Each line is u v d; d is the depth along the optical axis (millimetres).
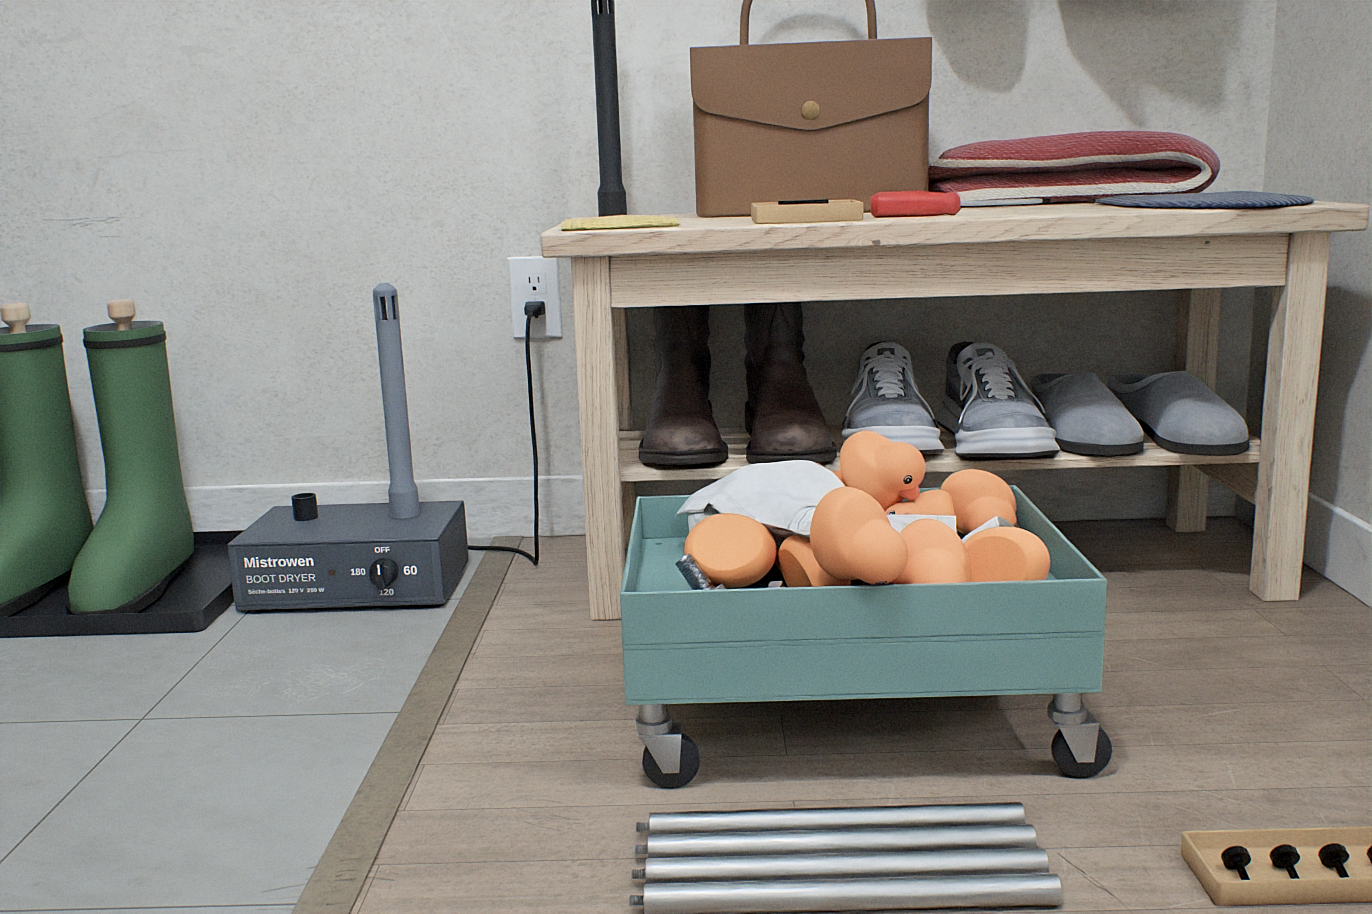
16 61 1680
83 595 1499
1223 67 1665
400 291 1748
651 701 1043
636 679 1039
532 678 1321
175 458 1675
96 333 1581
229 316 1759
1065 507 1800
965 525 1251
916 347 1759
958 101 1679
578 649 1395
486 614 1505
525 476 1810
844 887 891
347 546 1513
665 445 1465
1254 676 1264
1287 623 1398
